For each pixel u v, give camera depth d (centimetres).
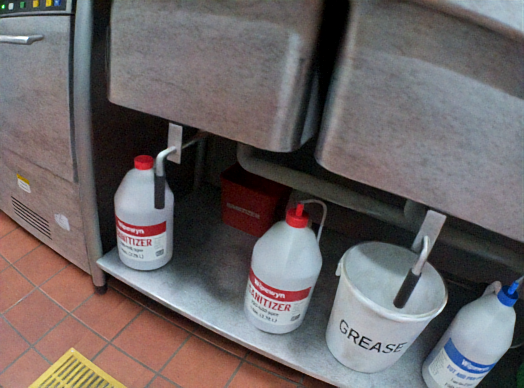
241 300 88.8
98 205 94.1
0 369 67.4
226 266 98.8
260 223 108.7
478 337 60.1
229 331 79.7
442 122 45.6
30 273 99.0
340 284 72.9
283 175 93.7
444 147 46.9
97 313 93.3
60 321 87.5
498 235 106.0
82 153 75.9
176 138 64.5
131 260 89.0
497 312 59.5
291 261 71.3
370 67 46.7
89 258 92.0
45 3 64.0
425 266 77.4
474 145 44.8
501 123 41.9
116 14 59.5
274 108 55.5
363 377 73.1
